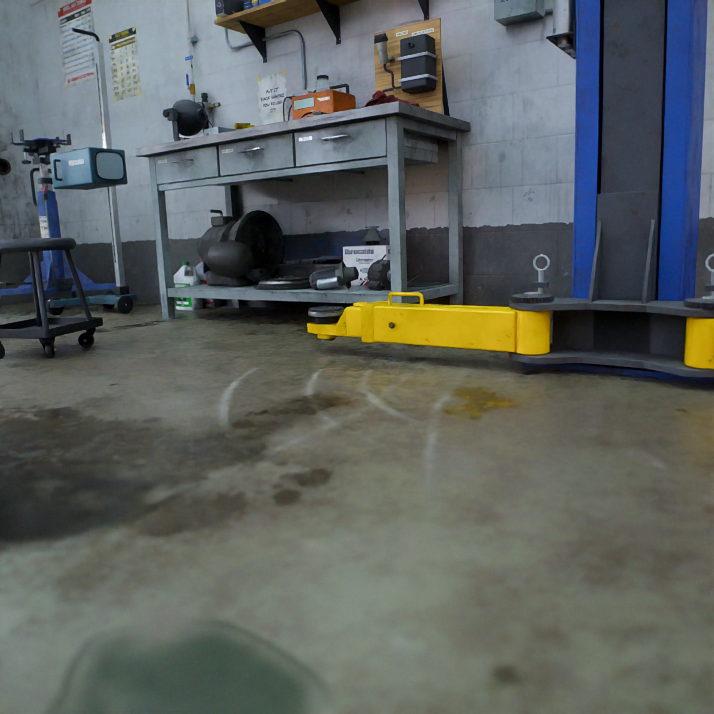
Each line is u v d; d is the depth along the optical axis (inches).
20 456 48.87
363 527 35.05
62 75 178.66
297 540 33.81
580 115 68.51
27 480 43.68
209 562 31.77
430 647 24.55
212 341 101.72
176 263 164.34
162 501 39.45
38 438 53.38
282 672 23.38
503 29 106.21
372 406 59.74
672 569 29.29
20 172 184.34
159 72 155.58
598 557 30.74
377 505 37.85
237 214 147.64
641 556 30.62
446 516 36.01
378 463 44.81
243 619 26.84
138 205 169.07
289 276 120.95
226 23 130.30
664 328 66.83
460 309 73.77
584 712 20.75
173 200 160.77
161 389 69.79
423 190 120.31
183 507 38.51
